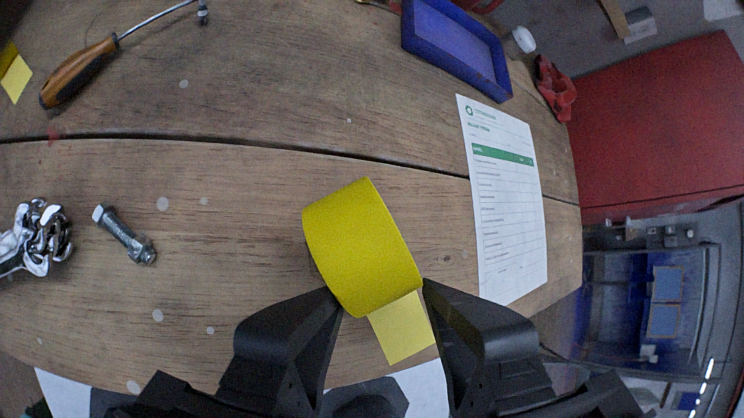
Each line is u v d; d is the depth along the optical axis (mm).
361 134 229
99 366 90
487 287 295
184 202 151
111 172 119
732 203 266
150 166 138
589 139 581
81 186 102
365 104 235
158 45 136
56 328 71
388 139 243
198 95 158
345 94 225
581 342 2776
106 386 89
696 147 268
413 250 244
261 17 187
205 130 161
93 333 94
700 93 220
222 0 165
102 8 90
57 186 87
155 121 140
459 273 273
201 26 157
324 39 219
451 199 277
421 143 264
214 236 160
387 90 250
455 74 307
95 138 117
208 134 164
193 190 155
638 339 2160
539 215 385
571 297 2474
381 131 240
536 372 54
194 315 145
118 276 117
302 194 197
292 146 201
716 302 853
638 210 499
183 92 152
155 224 138
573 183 512
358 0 240
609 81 488
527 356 61
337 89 221
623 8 271
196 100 158
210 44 162
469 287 279
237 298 163
